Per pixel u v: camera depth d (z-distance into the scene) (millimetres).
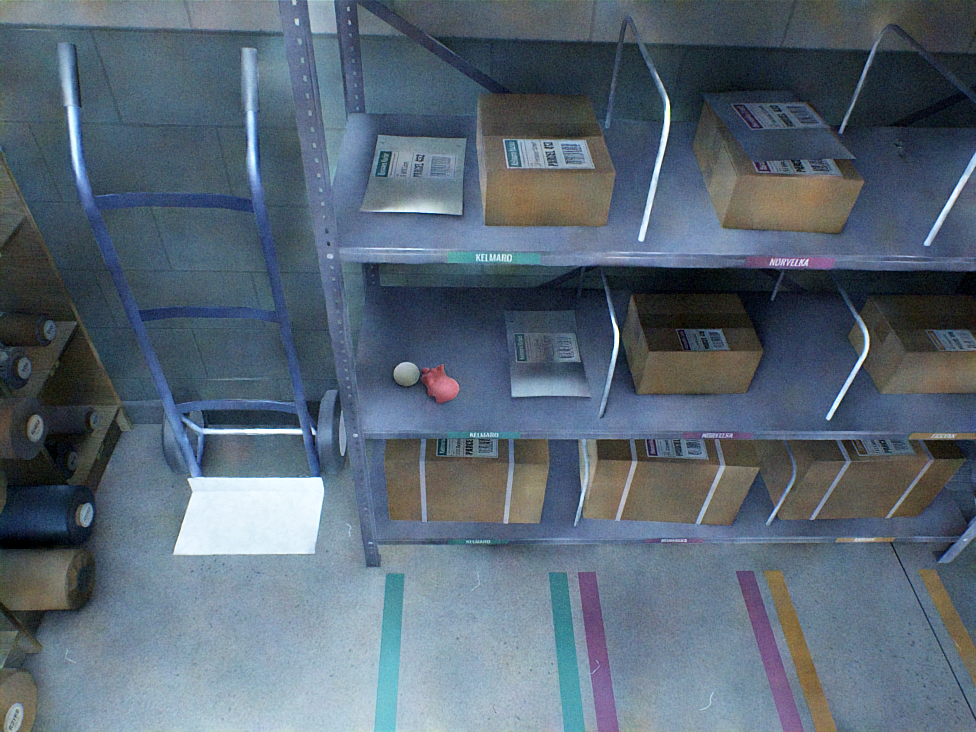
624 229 1300
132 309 1641
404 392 1647
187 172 1687
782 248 1279
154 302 1959
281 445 2253
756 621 1907
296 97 1036
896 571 2030
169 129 1611
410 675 1770
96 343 2058
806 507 1929
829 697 1775
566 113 1373
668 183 1419
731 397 1679
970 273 1948
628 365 1740
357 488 1713
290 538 2013
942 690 1799
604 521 1942
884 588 1991
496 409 1622
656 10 1464
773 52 1532
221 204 1490
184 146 1641
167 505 2083
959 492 2179
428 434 1583
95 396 2151
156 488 2122
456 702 1730
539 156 1252
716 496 1854
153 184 1707
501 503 1860
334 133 1630
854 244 1297
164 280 1908
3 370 1693
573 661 1811
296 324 2031
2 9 1424
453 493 1828
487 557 2007
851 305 1549
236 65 1516
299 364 2143
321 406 2055
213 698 1713
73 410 2059
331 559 1983
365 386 1655
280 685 1741
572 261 1261
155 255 1850
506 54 1517
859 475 1836
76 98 1381
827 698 1773
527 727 1697
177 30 1462
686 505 1887
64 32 1458
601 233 1288
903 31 1380
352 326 2043
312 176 1126
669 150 1514
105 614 1847
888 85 1591
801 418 1642
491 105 1383
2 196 1668
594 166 1236
